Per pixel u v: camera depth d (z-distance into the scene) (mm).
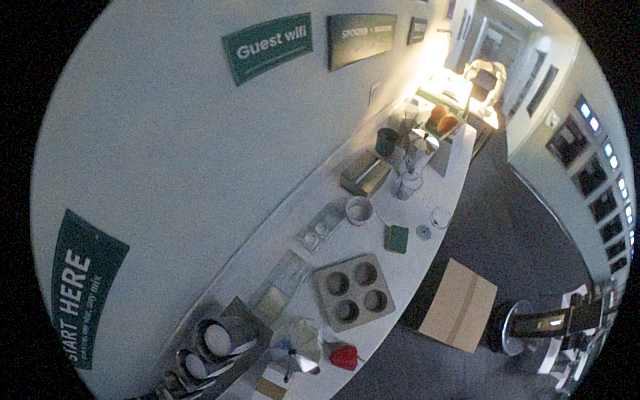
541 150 1406
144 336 299
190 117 241
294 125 498
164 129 208
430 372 1055
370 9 356
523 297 1231
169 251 337
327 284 634
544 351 746
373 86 701
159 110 181
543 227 1601
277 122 437
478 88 3407
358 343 537
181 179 293
